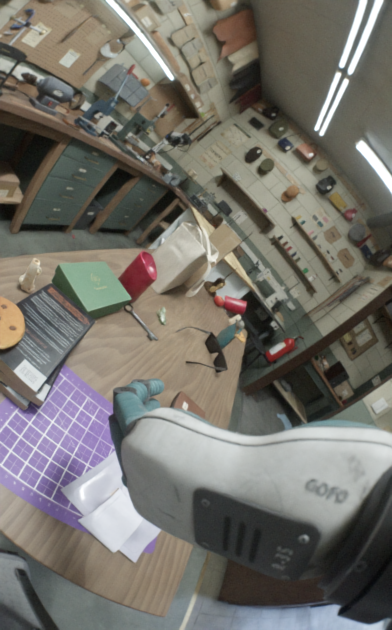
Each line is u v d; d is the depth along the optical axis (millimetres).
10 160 1023
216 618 430
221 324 1046
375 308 1883
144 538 212
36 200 1142
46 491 180
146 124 1392
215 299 1140
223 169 2490
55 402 276
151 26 564
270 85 1801
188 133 2343
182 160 2840
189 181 2918
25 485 164
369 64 544
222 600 546
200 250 674
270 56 1231
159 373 512
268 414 2686
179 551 233
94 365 382
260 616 495
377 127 1114
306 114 1865
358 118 1227
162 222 2799
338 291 2657
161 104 1585
